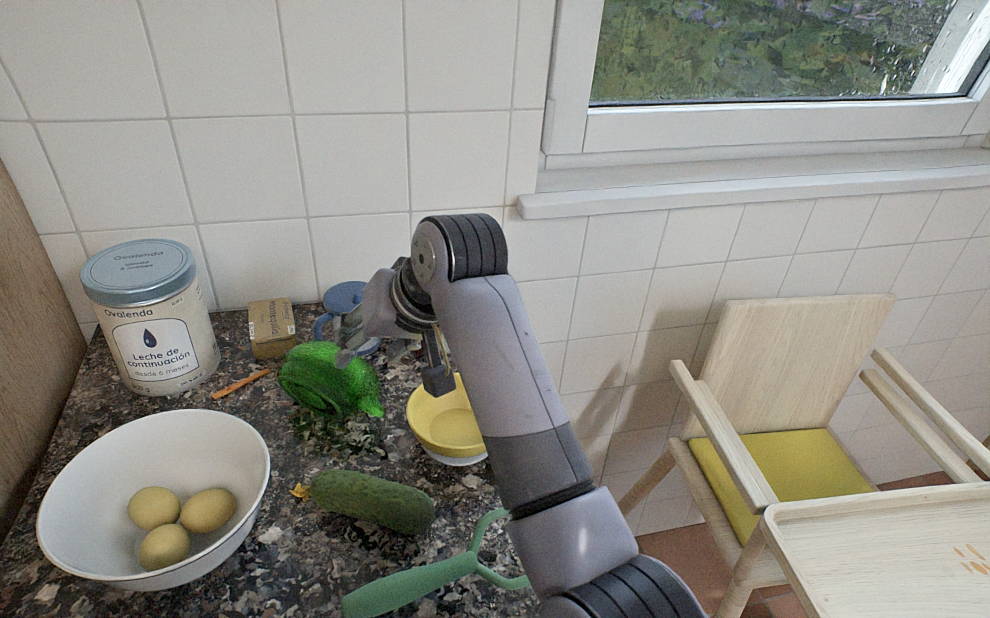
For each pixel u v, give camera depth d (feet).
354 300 2.730
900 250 4.204
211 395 2.624
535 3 2.641
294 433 2.506
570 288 3.646
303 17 2.447
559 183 3.299
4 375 2.295
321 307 3.203
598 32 2.993
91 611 1.884
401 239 3.153
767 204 3.650
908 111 3.768
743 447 3.239
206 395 2.648
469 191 3.089
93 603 1.903
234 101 2.566
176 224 2.812
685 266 3.779
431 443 2.296
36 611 1.883
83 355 2.987
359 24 2.515
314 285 3.186
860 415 5.367
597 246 3.509
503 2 2.606
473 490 2.332
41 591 1.929
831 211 3.818
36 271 2.615
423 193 3.031
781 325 3.490
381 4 2.492
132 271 2.416
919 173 3.728
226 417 2.167
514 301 1.552
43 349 2.598
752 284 4.027
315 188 2.878
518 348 1.490
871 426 5.532
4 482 2.232
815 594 2.483
